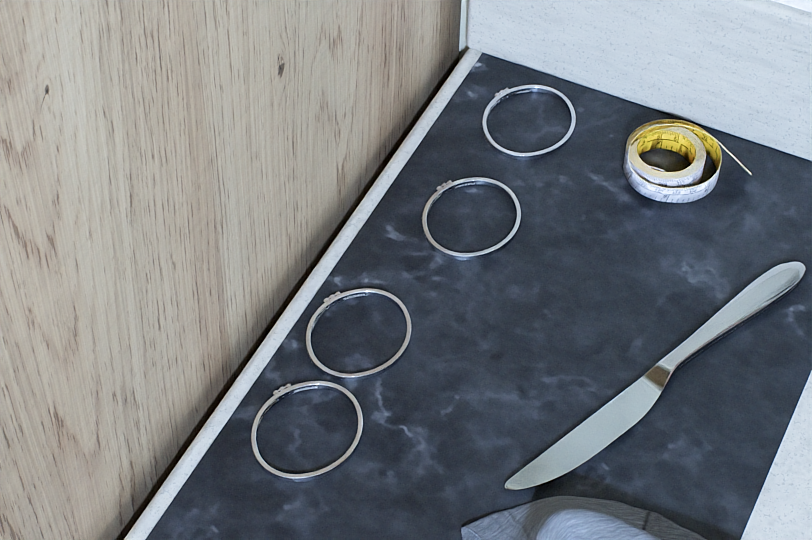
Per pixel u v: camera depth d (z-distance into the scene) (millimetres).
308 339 887
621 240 941
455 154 984
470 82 1025
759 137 988
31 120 625
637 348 890
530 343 892
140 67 689
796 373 880
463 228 945
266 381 873
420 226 946
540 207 957
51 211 663
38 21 606
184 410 861
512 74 1030
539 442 850
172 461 870
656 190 948
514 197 956
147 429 826
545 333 896
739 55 953
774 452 847
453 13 1039
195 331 838
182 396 852
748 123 984
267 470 833
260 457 837
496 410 863
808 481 838
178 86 727
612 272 925
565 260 931
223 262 840
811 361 886
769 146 990
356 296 911
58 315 699
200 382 868
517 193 964
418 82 1023
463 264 928
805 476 840
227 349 886
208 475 835
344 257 930
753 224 950
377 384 873
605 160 982
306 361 882
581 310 907
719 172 976
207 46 739
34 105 624
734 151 988
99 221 703
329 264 929
